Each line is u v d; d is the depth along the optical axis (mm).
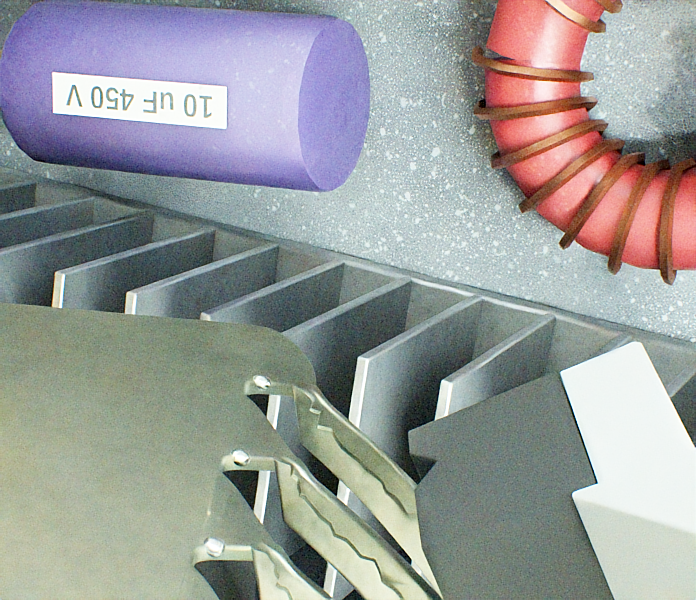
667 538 73
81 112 292
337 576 259
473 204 297
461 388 248
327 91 284
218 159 286
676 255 264
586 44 282
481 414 92
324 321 265
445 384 243
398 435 270
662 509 74
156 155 292
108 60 289
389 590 96
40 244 286
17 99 297
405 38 296
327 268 298
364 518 264
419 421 278
